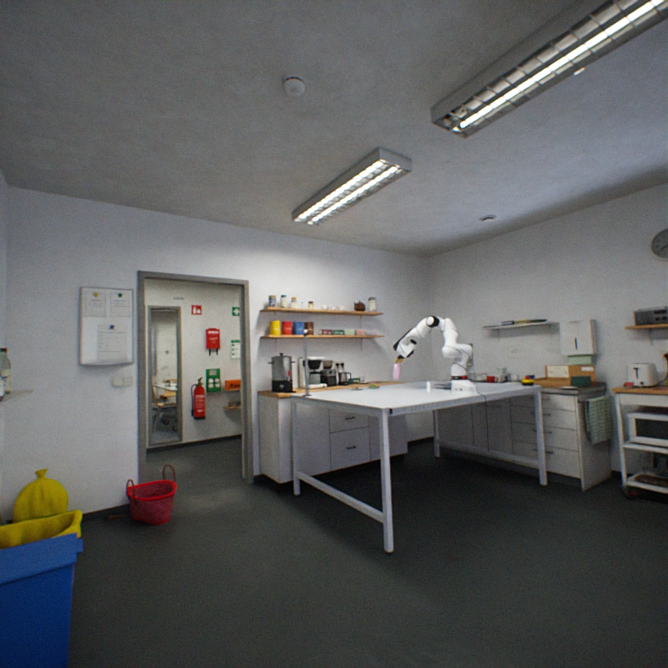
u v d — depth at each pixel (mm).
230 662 1499
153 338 9838
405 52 1688
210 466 4301
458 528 2567
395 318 4918
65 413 2884
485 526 2582
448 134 2335
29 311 2805
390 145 2434
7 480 2669
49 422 2825
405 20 1526
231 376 5774
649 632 1575
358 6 1457
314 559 2241
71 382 2919
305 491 3385
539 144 2487
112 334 3085
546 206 3575
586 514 2710
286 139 2325
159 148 2371
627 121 2268
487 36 1618
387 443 2304
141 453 3144
